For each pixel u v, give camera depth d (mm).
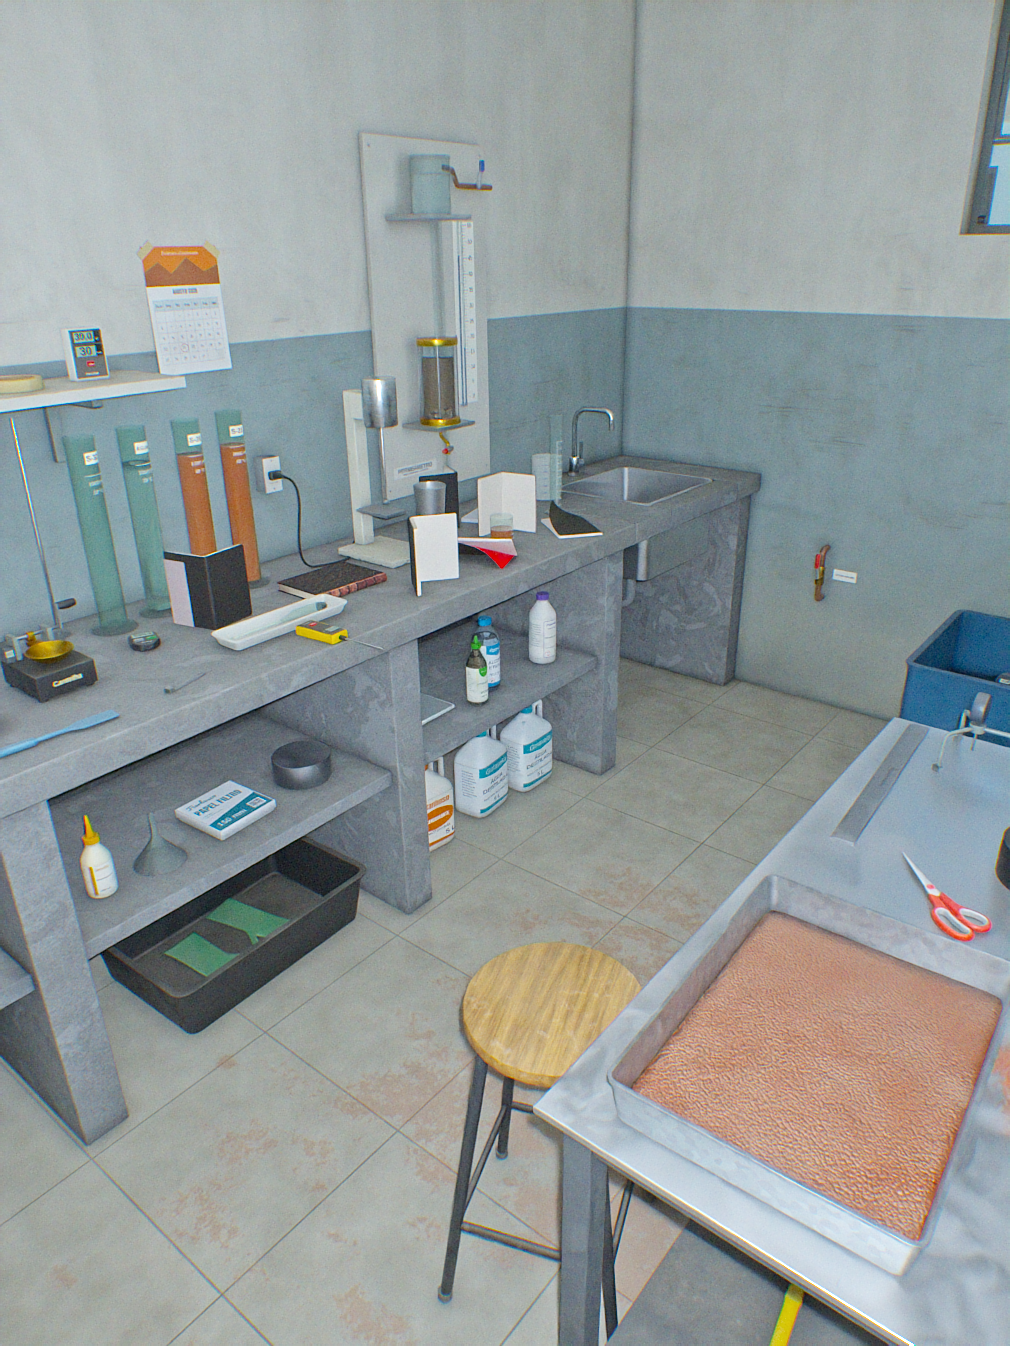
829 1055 1123
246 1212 1820
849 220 3180
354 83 2535
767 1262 953
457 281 3003
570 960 1599
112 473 2279
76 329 1993
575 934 2562
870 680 3684
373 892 2719
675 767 3382
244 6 2237
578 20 3163
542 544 2820
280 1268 1717
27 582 2182
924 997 1209
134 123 2107
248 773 2469
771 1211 960
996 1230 934
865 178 3106
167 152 2183
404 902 2635
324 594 2341
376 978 2415
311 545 2829
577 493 3406
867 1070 1102
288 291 2540
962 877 1468
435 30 2703
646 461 3911
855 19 2967
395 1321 1628
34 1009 1855
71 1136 1982
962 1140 952
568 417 3687
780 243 3349
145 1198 1849
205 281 2341
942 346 3129
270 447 2623
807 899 1343
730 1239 977
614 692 3257
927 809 1648
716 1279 1510
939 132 2928
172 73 2144
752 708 3808
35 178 1975
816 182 3205
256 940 2541
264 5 2276
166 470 2391
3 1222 1801
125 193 2132
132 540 2365
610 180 3520
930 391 3200
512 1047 1425
